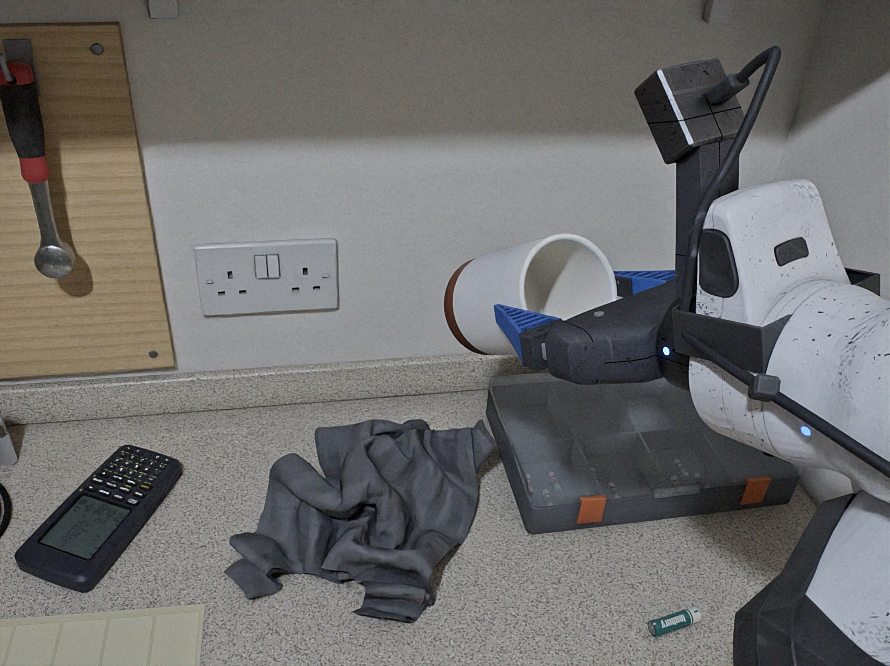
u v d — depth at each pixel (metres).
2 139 0.715
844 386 0.322
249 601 0.730
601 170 0.866
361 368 0.940
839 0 0.782
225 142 0.771
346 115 0.778
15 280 0.797
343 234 0.853
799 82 0.848
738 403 0.370
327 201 0.827
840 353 0.330
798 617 0.328
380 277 0.893
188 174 0.782
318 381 0.939
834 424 0.328
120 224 0.785
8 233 0.768
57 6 0.673
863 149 0.766
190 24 0.702
